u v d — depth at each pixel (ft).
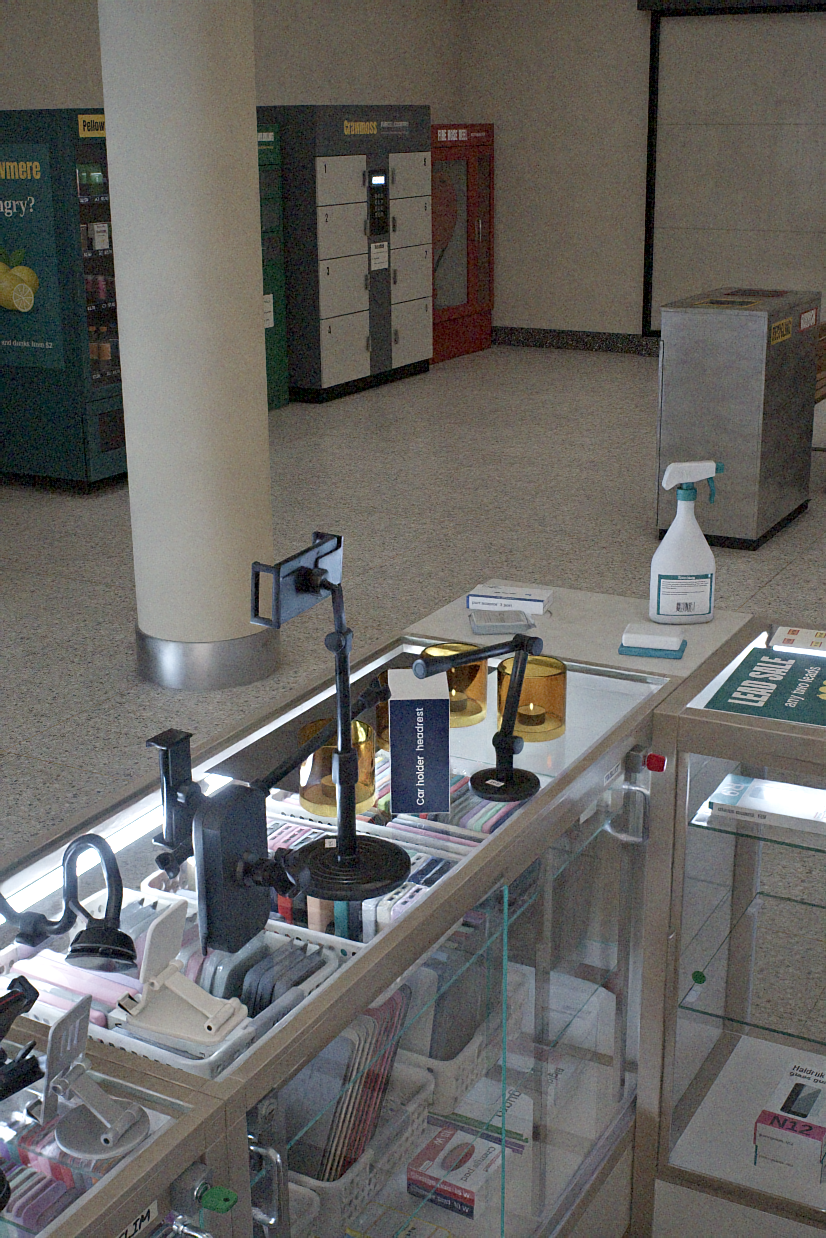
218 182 15.078
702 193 37.258
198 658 16.428
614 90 37.782
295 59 33.035
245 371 15.809
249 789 5.174
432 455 27.810
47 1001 5.553
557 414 31.482
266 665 16.846
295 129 31.381
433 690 6.139
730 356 20.880
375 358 34.521
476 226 38.924
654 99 36.965
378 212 33.735
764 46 35.593
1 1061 4.480
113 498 24.967
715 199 37.148
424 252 35.807
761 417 20.910
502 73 39.031
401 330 35.368
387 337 34.859
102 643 18.044
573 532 22.574
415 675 5.862
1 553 21.872
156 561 16.265
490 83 39.259
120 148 15.063
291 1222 5.881
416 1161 7.403
